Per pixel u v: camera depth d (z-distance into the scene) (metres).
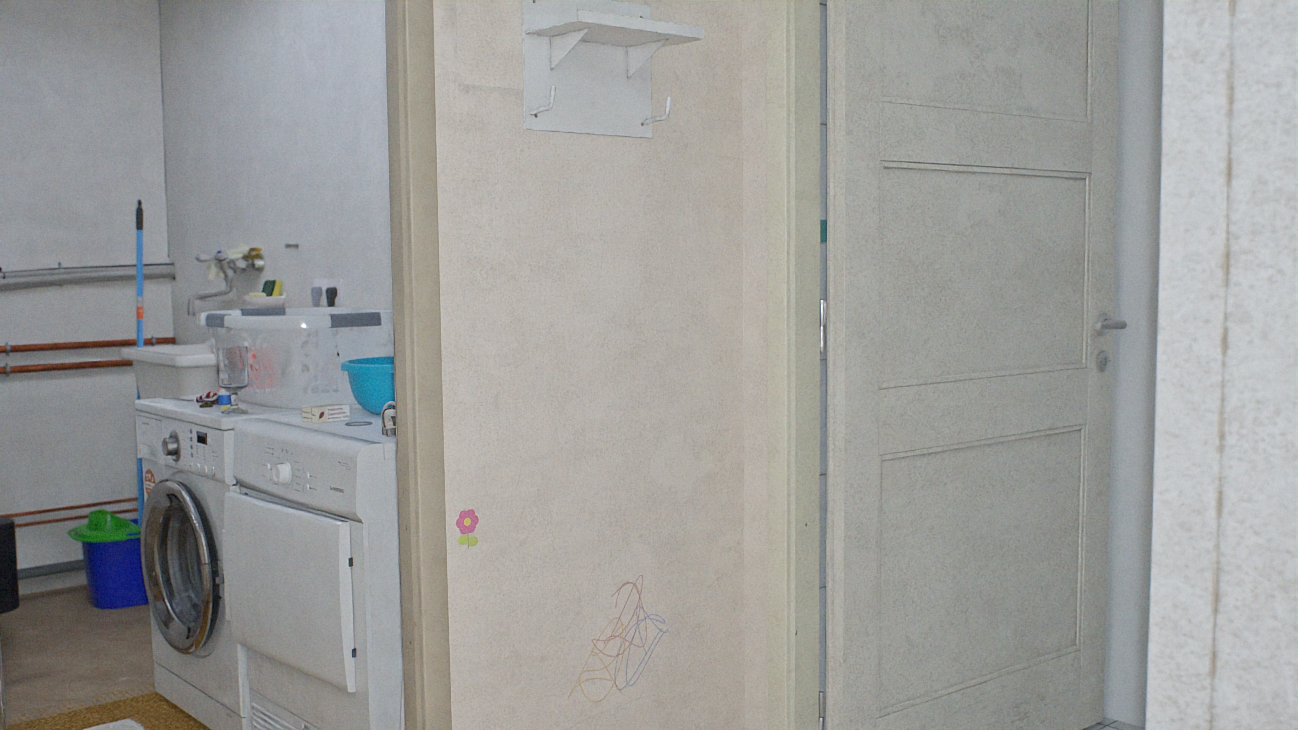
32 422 4.681
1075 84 3.049
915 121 2.694
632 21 2.185
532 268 2.266
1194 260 1.296
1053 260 3.040
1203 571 1.311
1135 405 3.212
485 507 2.231
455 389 2.175
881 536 2.731
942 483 2.843
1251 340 1.265
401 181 2.093
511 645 2.287
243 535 2.851
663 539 2.517
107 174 4.805
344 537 2.575
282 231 4.208
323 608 2.621
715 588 2.623
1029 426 3.007
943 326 2.809
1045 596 3.112
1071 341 3.106
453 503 2.186
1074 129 3.040
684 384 2.529
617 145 2.378
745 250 2.610
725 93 2.555
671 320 2.495
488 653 2.254
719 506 2.616
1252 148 1.251
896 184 2.687
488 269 2.204
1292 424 1.240
